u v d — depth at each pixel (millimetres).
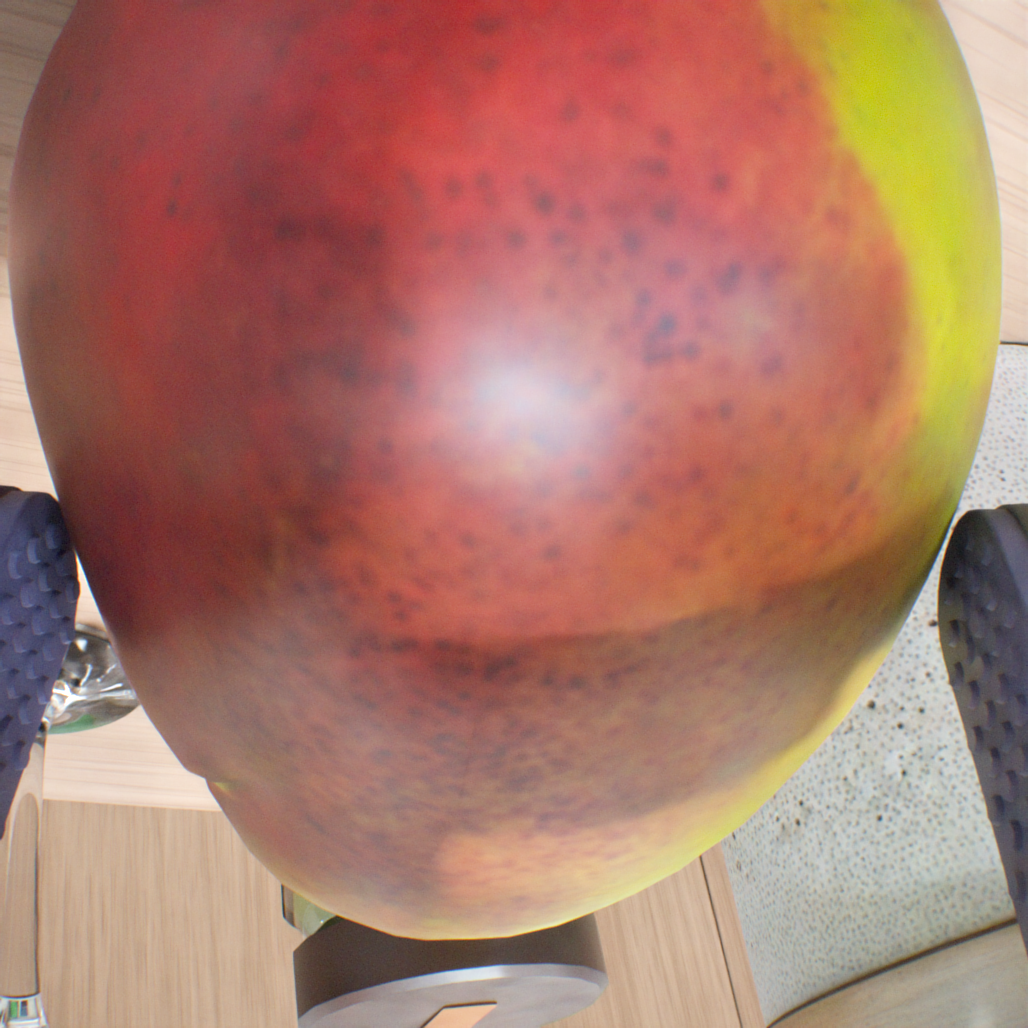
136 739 315
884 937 185
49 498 119
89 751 316
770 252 81
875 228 85
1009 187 198
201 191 81
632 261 78
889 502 97
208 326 82
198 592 96
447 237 76
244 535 88
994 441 217
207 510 89
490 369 79
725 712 103
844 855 196
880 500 96
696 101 78
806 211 81
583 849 114
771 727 109
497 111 75
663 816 112
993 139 189
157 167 84
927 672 197
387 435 80
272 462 83
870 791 195
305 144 77
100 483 104
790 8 82
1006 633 107
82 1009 1198
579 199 77
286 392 81
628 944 1583
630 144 77
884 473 95
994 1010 164
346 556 86
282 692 98
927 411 96
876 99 85
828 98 83
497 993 234
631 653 93
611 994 1523
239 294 80
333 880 125
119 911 1283
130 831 1347
